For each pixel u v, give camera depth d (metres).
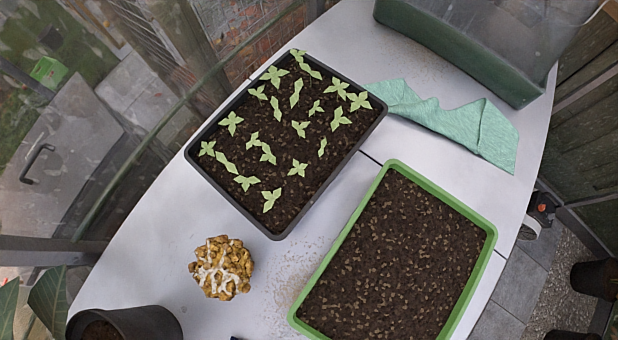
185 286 0.268
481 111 0.341
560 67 0.690
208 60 0.393
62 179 0.393
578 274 0.949
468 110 0.341
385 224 0.255
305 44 0.377
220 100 0.509
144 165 0.550
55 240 0.224
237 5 1.581
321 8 0.416
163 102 1.319
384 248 0.247
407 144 0.324
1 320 0.068
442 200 0.263
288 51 0.309
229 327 0.255
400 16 0.355
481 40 0.363
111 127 0.428
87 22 1.606
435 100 0.316
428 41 0.363
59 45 1.539
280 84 0.306
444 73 0.364
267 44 0.906
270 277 0.274
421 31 0.355
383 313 0.228
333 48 0.374
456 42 0.328
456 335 0.251
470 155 0.321
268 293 0.269
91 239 0.493
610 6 0.316
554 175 1.121
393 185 0.267
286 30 0.924
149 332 0.191
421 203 0.263
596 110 0.677
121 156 0.470
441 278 0.238
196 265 0.226
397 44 0.380
